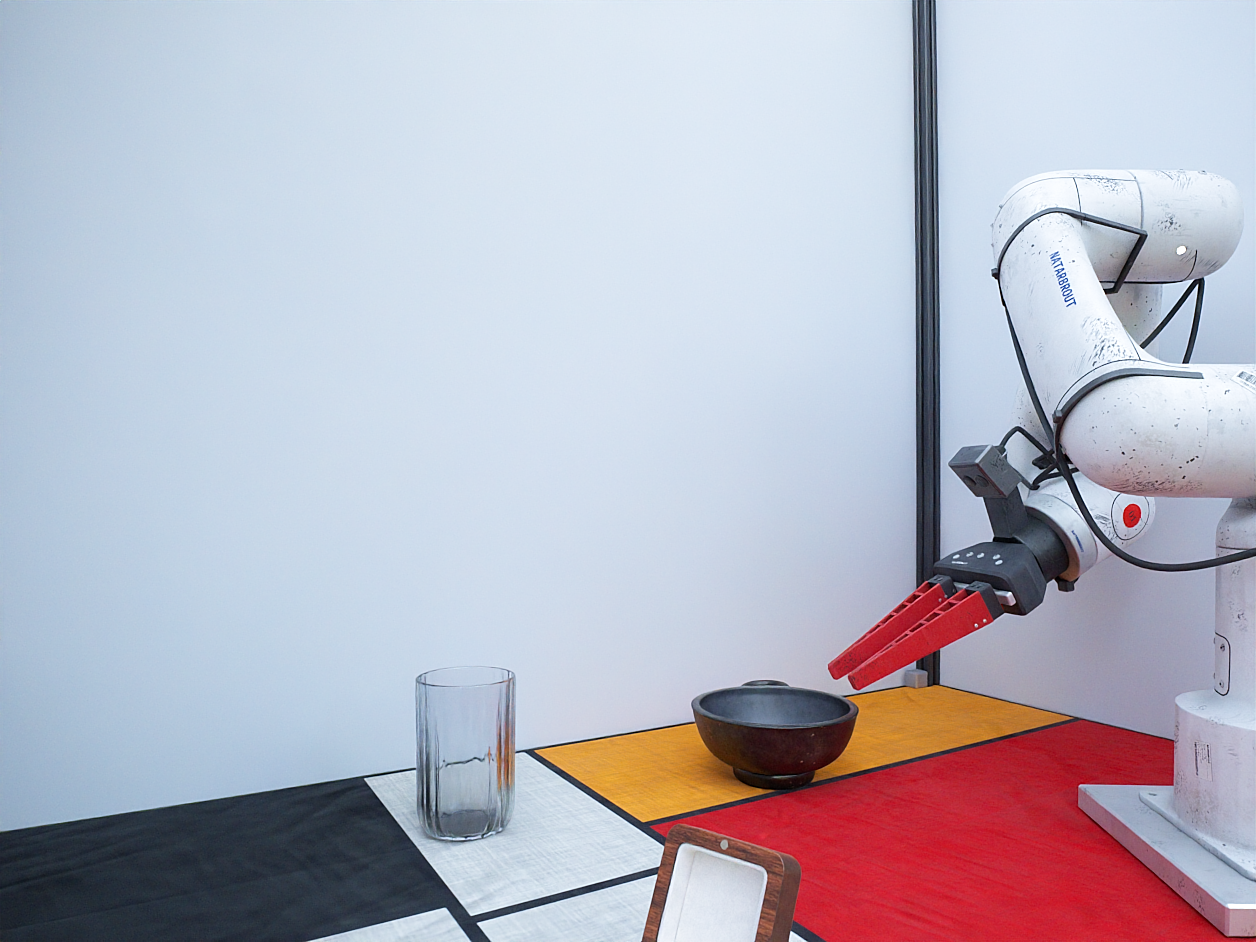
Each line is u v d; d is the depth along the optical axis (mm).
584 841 534
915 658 661
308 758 632
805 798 610
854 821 567
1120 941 409
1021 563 658
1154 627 764
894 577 961
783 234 880
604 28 771
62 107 553
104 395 566
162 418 584
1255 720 470
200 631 595
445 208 691
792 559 882
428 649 681
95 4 563
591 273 762
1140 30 776
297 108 632
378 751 659
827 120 915
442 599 687
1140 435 463
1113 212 576
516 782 643
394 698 666
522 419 725
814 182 903
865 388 940
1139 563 503
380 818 569
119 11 570
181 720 588
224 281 605
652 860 506
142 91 578
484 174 709
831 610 910
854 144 935
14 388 539
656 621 794
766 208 868
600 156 767
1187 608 739
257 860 500
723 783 642
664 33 805
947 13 968
